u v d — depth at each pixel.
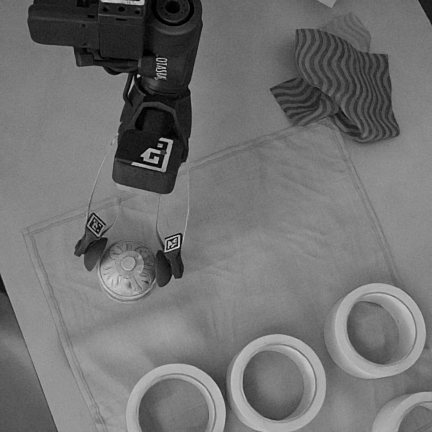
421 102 0.923
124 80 0.882
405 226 0.874
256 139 0.880
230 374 0.759
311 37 0.871
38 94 0.863
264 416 0.790
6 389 1.048
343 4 0.950
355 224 0.866
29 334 0.785
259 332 0.816
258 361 0.804
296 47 0.884
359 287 0.793
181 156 0.655
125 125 0.656
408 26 0.952
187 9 0.533
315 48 0.873
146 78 0.620
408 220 0.876
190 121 0.657
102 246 0.755
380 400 0.810
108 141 0.857
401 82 0.928
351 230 0.863
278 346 0.770
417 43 0.947
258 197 0.860
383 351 0.824
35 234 0.815
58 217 0.824
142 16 0.502
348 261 0.852
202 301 0.815
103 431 0.766
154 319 0.796
